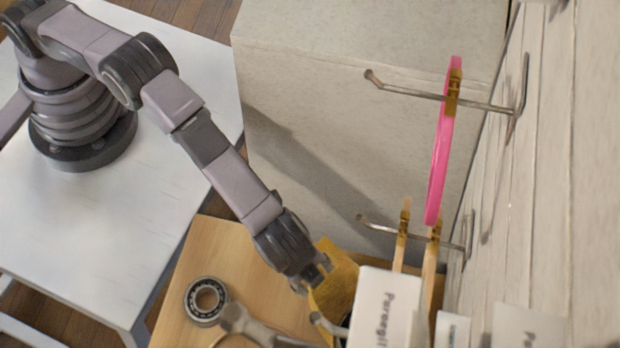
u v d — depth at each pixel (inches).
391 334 10.59
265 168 50.96
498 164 27.86
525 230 19.79
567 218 15.19
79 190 59.17
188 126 38.60
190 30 106.47
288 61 40.83
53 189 59.35
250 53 41.19
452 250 43.77
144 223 57.23
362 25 40.38
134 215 57.66
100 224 57.39
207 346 49.78
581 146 14.88
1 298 80.28
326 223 54.85
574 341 13.30
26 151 61.52
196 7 109.01
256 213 38.53
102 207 58.20
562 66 18.30
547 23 21.86
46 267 55.67
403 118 42.09
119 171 59.96
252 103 45.10
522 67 24.26
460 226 40.66
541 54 22.27
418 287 10.92
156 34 68.15
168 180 59.26
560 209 15.90
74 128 56.77
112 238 56.67
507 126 26.28
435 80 38.70
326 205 52.70
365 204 51.04
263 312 50.85
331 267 45.96
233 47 41.18
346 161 47.38
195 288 51.27
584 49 16.13
